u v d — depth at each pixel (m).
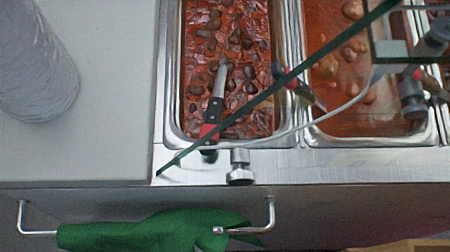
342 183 0.533
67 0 0.589
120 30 0.572
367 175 0.536
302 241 1.070
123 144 0.513
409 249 0.280
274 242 1.080
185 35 0.672
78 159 0.505
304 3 0.669
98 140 0.514
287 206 0.659
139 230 0.562
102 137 0.516
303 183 0.532
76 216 0.707
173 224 0.565
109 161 0.505
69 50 0.560
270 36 0.665
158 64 0.592
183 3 0.667
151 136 0.536
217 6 0.694
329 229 0.889
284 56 0.594
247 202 0.627
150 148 0.527
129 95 0.537
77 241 0.564
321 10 0.664
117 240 0.572
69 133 0.517
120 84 0.542
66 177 0.497
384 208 0.686
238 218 0.586
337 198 0.611
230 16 0.686
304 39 0.604
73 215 0.699
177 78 0.604
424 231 0.939
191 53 0.661
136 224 0.570
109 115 0.526
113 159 0.506
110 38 0.567
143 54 0.559
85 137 0.516
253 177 0.499
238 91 0.638
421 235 1.001
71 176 0.498
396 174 0.537
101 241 0.572
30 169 0.500
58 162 0.504
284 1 0.628
